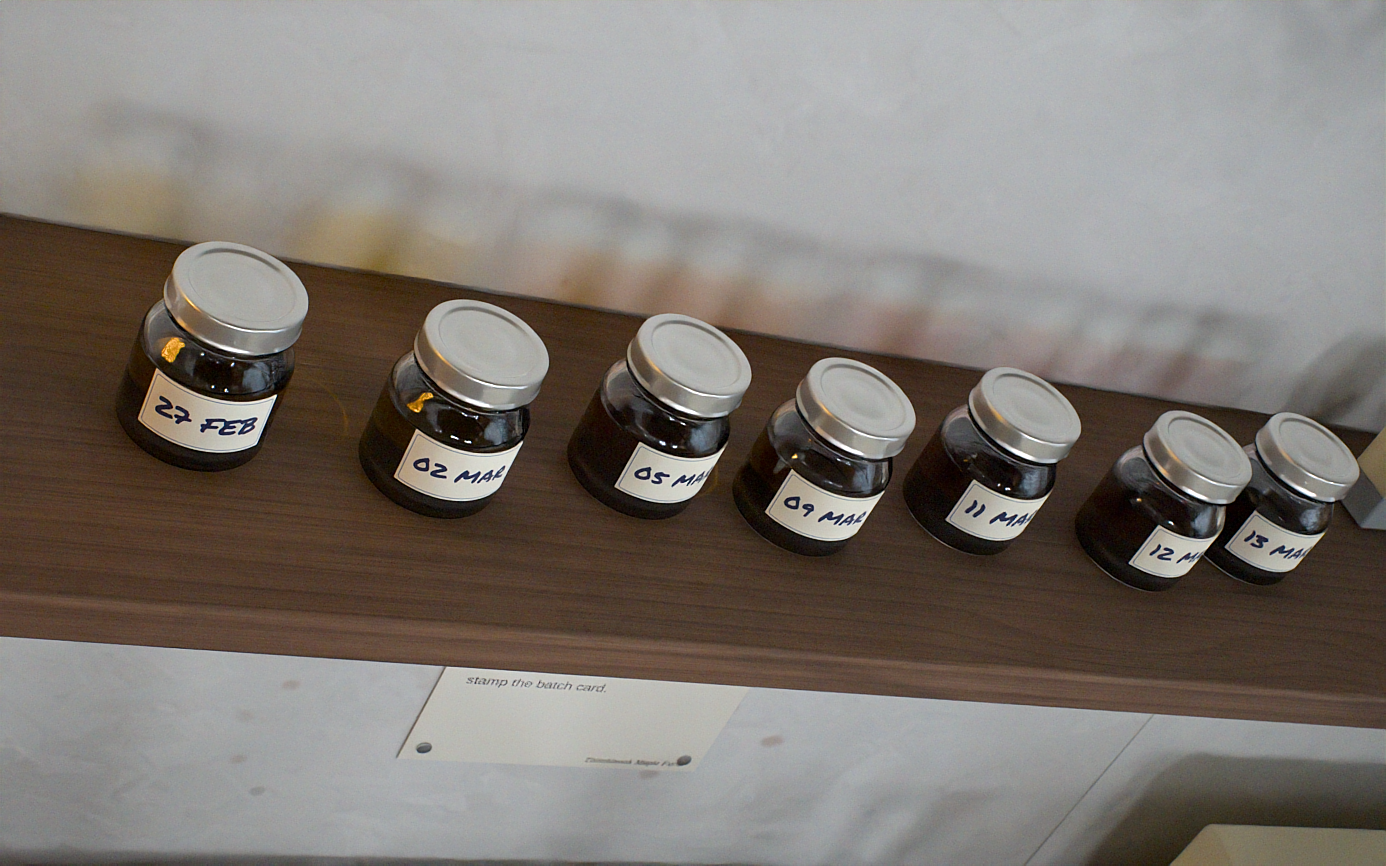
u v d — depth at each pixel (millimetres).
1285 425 1029
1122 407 1122
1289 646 1021
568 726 1215
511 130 900
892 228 1003
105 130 845
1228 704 986
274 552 782
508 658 815
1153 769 1435
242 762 1159
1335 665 1026
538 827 1283
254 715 1133
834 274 1015
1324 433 1039
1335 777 1514
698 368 855
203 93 845
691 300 1001
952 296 1048
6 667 1054
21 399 785
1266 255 1090
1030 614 952
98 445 785
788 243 992
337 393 863
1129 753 1411
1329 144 1044
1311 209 1074
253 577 769
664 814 1311
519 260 954
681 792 1298
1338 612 1062
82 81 826
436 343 794
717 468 934
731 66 908
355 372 878
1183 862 1380
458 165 906
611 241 961
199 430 777
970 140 976
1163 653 973
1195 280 1089
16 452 765
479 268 951
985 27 931
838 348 1052
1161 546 979
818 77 925
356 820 1227
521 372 805
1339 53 1001
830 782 1336
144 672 1084
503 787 1243
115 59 823
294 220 903
